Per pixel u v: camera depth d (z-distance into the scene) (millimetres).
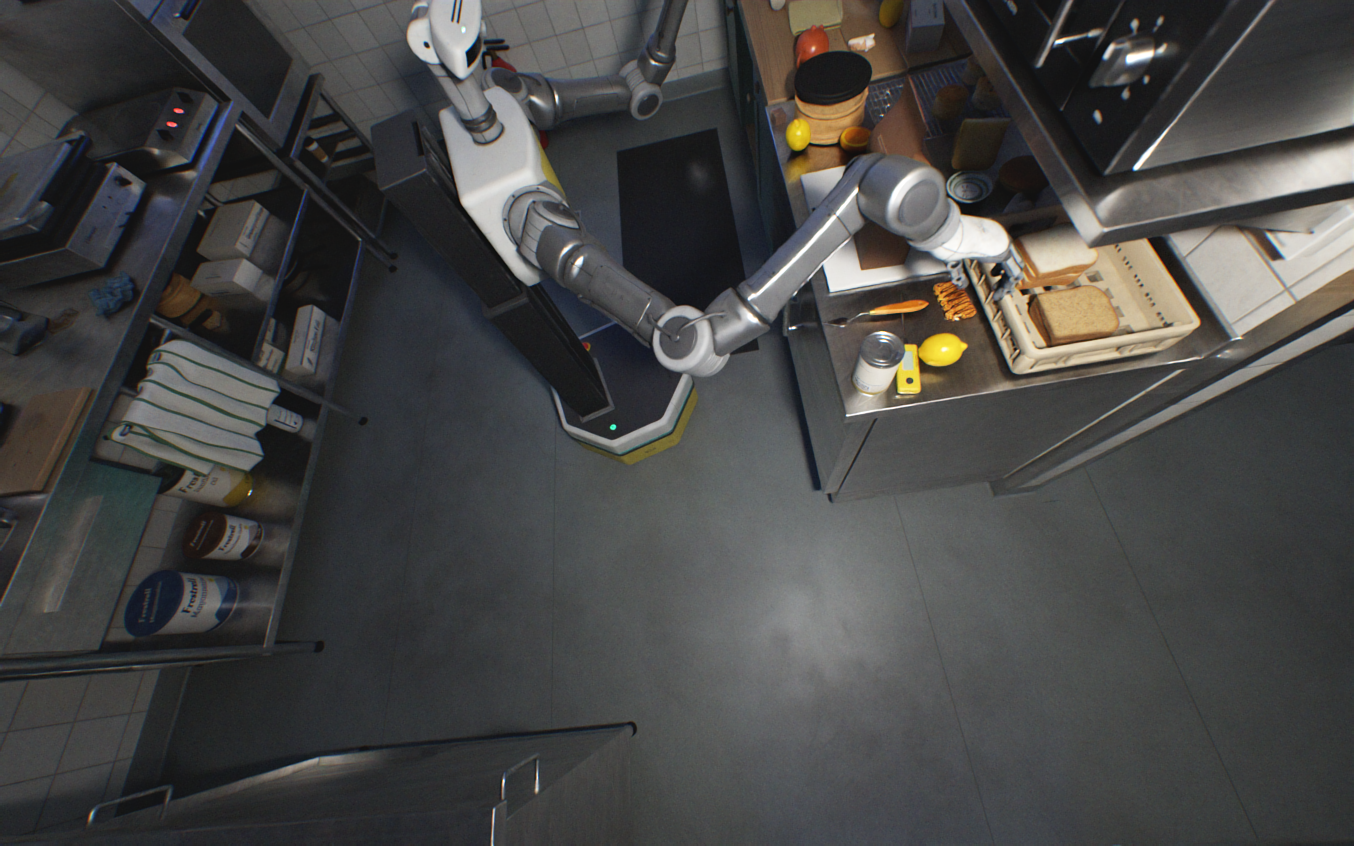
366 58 2410
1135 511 1534
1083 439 1151
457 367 2258
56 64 1660
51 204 1330
